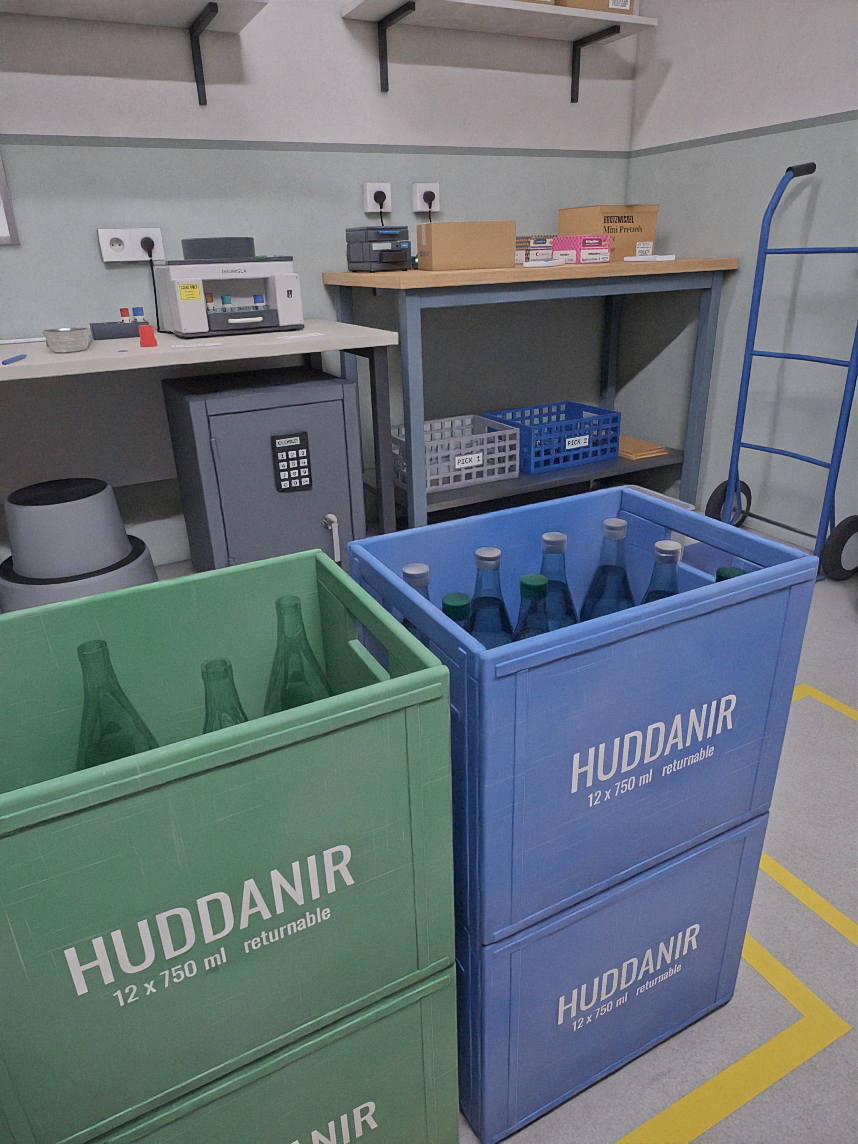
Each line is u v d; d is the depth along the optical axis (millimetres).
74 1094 549
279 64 2176
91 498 1915
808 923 1124
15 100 1931
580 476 2561
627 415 3110
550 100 2591
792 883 1194
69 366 1635
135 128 2070
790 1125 869
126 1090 570
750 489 2630
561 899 746
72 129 2007
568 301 2907
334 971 630
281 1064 639
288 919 586
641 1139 861
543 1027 814
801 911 1145
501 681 603
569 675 638
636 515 965
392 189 2449
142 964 535
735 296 2518
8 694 709
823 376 2295
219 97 2136
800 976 1044
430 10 2163
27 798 454
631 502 967
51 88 1956
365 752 562
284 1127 672
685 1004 950
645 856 789
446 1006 721
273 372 2191
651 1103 897
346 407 1984
